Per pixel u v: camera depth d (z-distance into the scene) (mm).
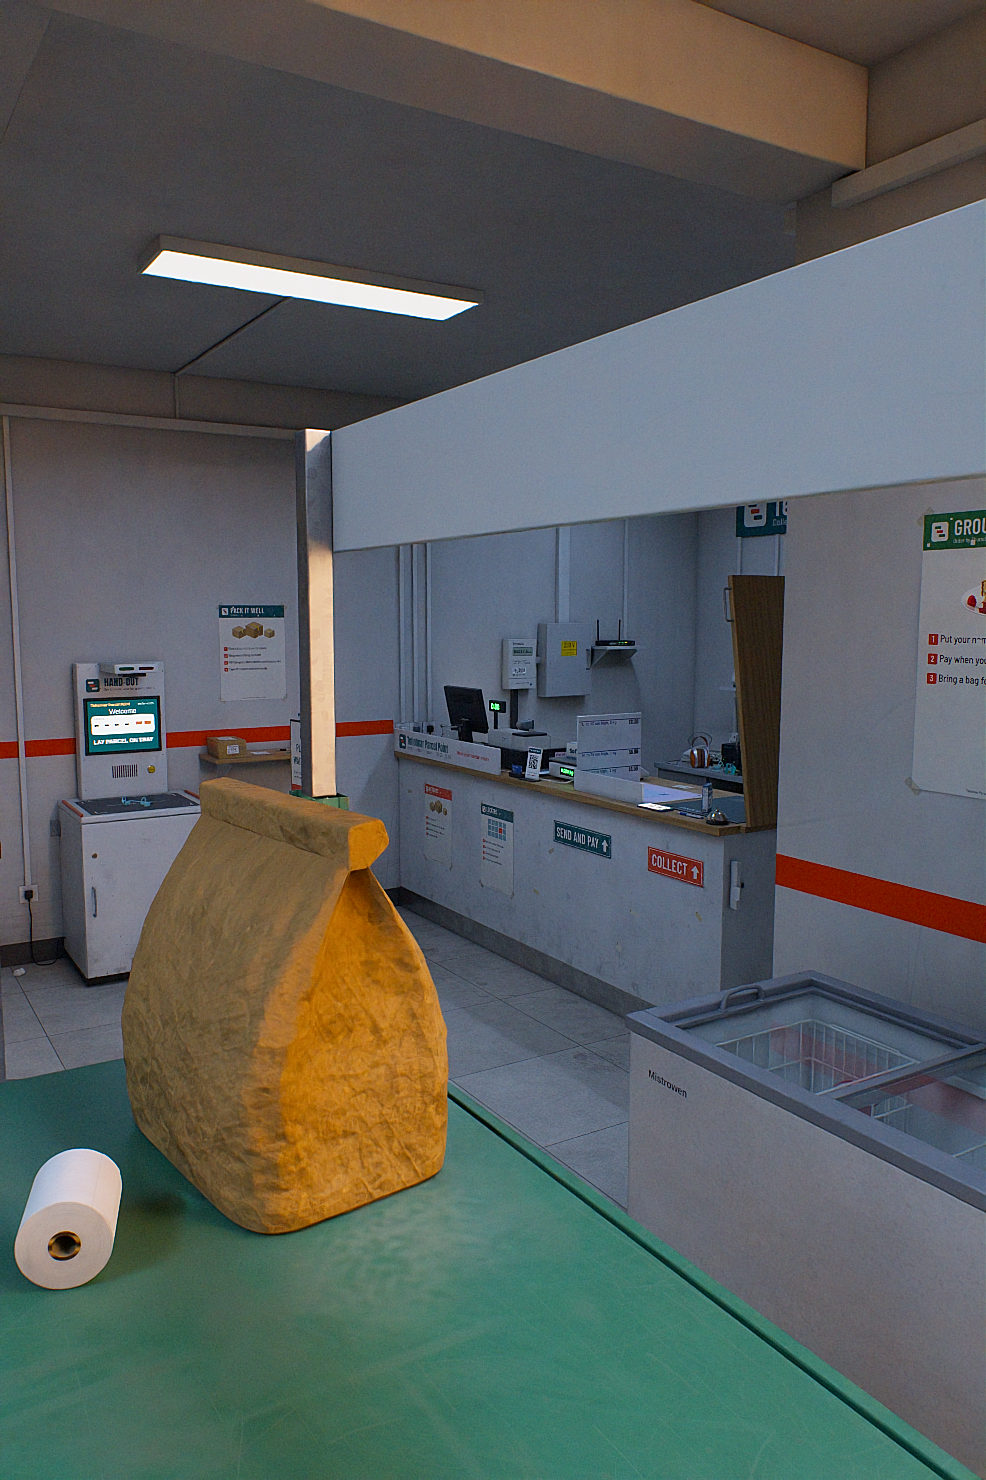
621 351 574
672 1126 2187
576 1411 471
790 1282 1934
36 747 5229
